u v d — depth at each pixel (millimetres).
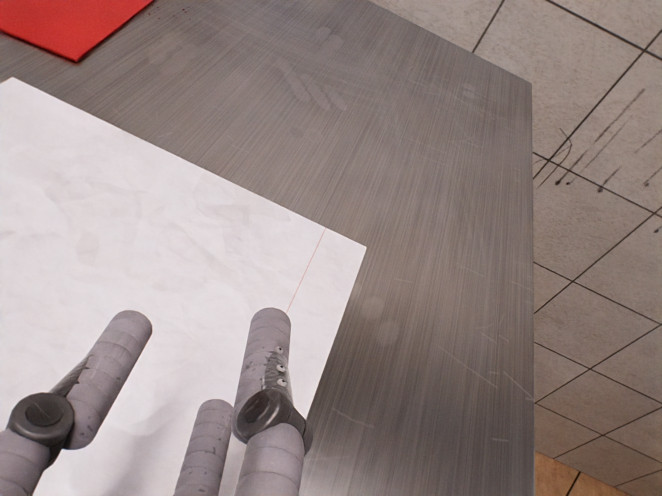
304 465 264
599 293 957
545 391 1208
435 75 624
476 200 479
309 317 325
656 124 719
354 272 363
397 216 422
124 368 146
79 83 391
